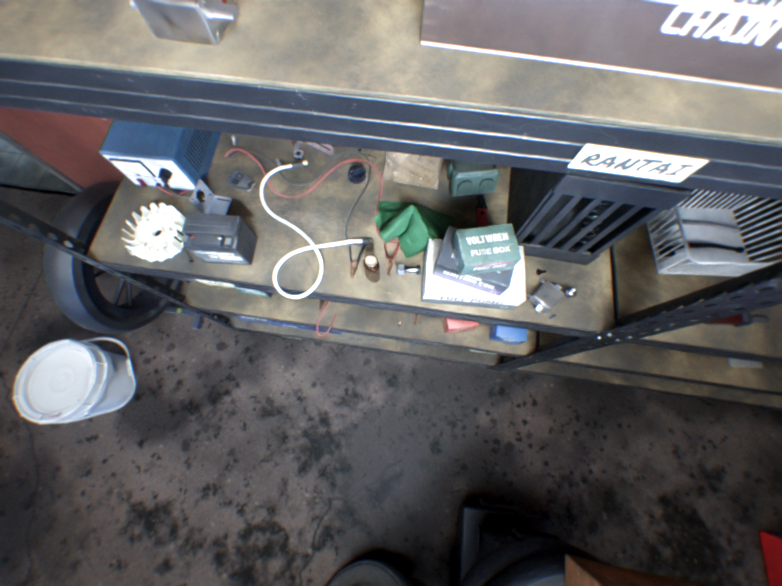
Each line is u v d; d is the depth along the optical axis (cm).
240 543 130.8
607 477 137.8
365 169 83.7
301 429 144.1
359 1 26.9
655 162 25.3
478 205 80.9
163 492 136.5
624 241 78.5
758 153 23.4
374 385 149.8
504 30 23.3
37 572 127.7
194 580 127.0
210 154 83.7
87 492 136.5
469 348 111.7
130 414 146.1
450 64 24.6
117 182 119.6
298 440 142.7
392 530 132.1
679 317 55.4
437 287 67.1
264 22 26.1
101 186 113.7
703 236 78.4
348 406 147.0
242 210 81.4
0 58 25.4
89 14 26.5
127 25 26.1
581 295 74.3
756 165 24.3
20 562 128.7
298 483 137.5
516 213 73.2
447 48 25.2
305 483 137.5
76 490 136.7
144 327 158.5
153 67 24.6
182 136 72.8
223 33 25.7
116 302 127.2
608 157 25.5
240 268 76.5
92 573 127.7
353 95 24.1
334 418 145.5
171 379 150.8
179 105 27.3
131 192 83.2
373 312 114.3
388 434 143.4
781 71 22.4
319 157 86.4
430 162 74.9
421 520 133.2
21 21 26.3
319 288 74.9
